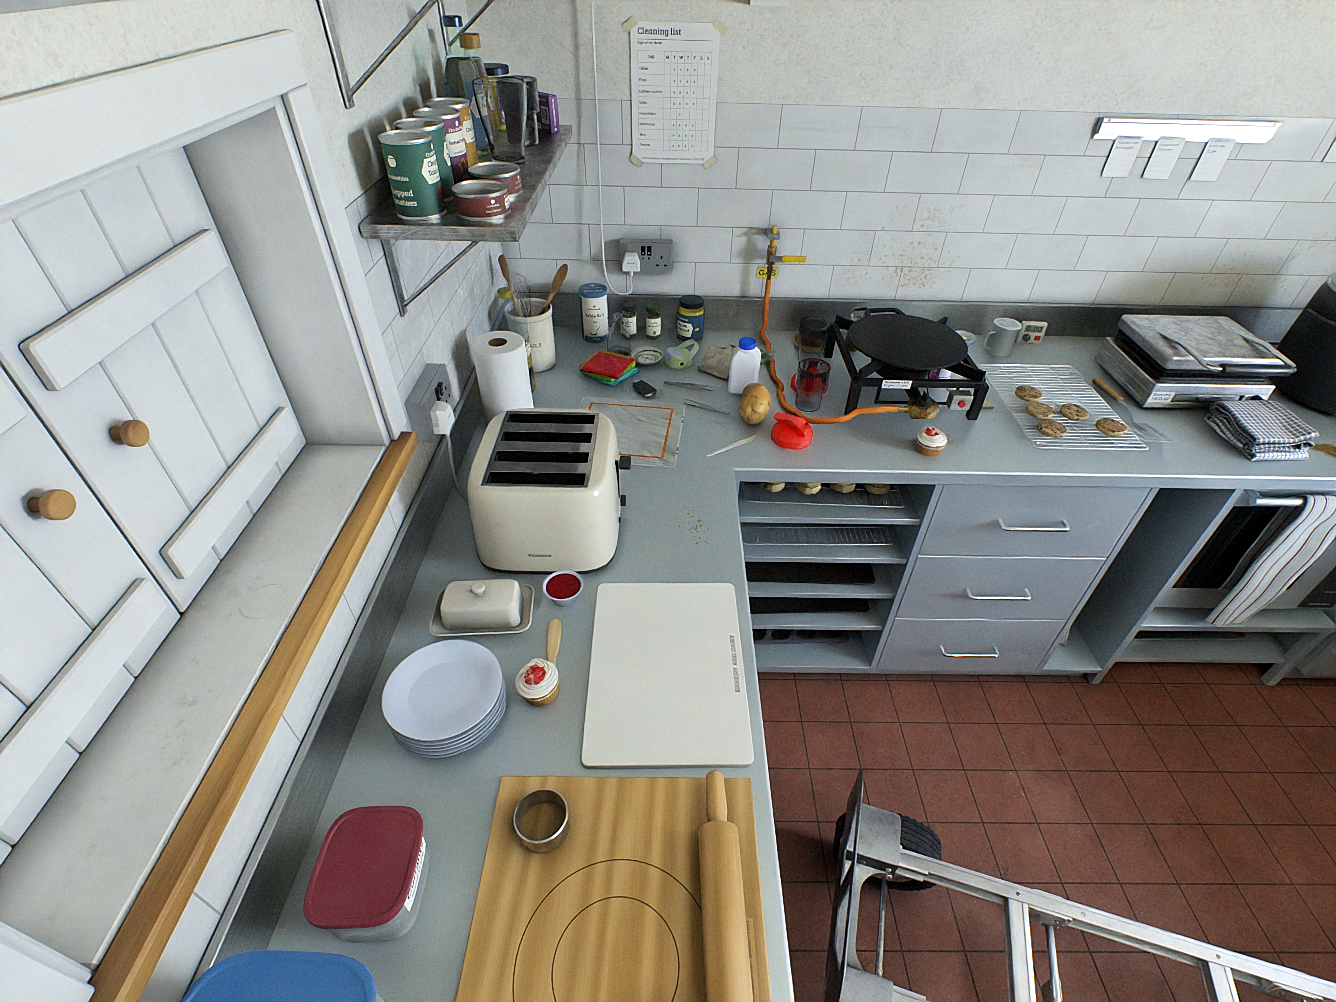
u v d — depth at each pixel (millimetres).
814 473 1504
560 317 1992
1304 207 1807
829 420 1595
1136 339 1743
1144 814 1824
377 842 788
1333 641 1978
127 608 728
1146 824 1803
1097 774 1909
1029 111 1655
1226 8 1521
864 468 1506
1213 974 1312
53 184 494
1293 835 1790
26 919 579
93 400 697
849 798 1526
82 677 673
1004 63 1589
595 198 1785
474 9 1517
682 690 1038
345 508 997
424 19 1261
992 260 1899
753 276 1927
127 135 561
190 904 665
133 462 751
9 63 472
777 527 1795
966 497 1585
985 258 1895
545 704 1021
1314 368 1689
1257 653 2105
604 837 861
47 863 614
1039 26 1541
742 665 1077
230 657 790
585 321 1893
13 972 473
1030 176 1753
